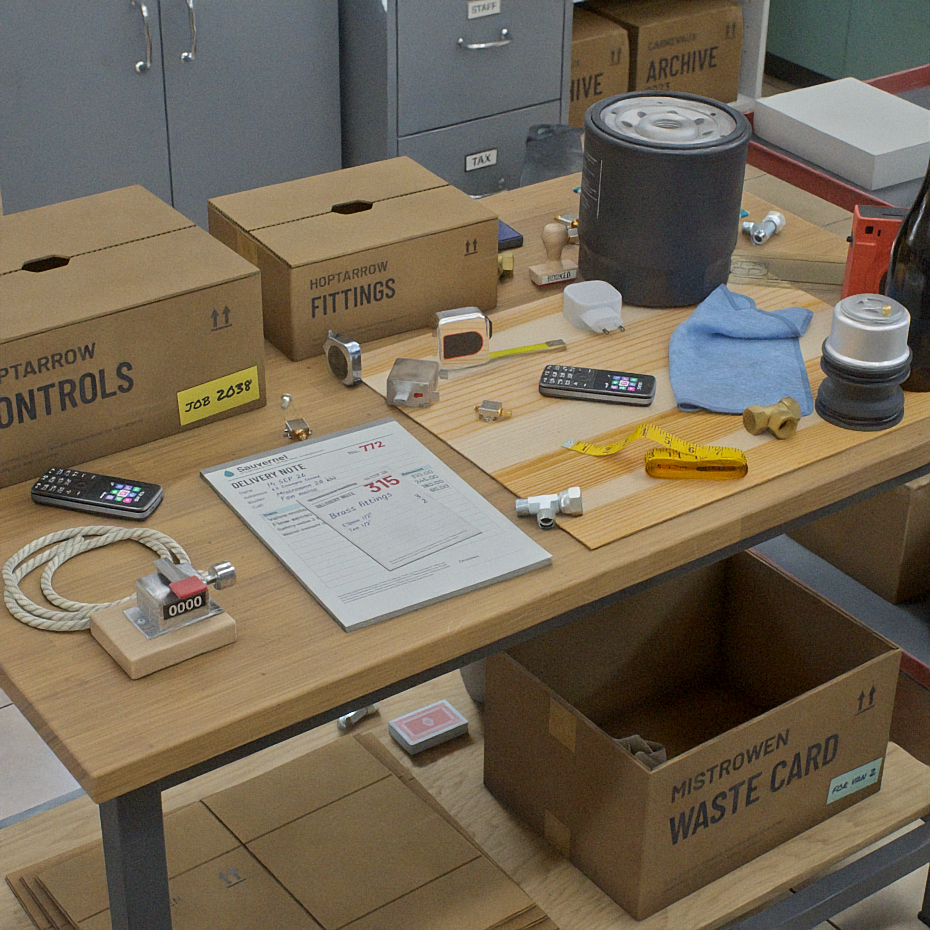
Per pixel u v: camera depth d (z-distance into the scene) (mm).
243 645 1646
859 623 2380
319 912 2215
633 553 1776
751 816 2288
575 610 1806
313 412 1992
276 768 2431
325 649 1643
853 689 2305
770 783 2283
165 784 1594
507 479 1878
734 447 1937
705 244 2158
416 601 1693
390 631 1666
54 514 1818
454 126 3998
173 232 1996
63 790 2725
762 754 2246
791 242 2373
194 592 1595
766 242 2372
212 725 1553
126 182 3740
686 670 2599
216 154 3832
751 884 2297
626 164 2112
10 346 1793
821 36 5007
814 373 2075
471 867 2282
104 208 2045
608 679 2497
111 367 1868
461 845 2315
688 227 2137
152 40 3643
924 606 2811
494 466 1898
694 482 1878
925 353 2011
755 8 4792
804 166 2551
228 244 2149
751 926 2263
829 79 5123
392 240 2084
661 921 2242
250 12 3741
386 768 2434
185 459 1907
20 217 2022
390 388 1991
